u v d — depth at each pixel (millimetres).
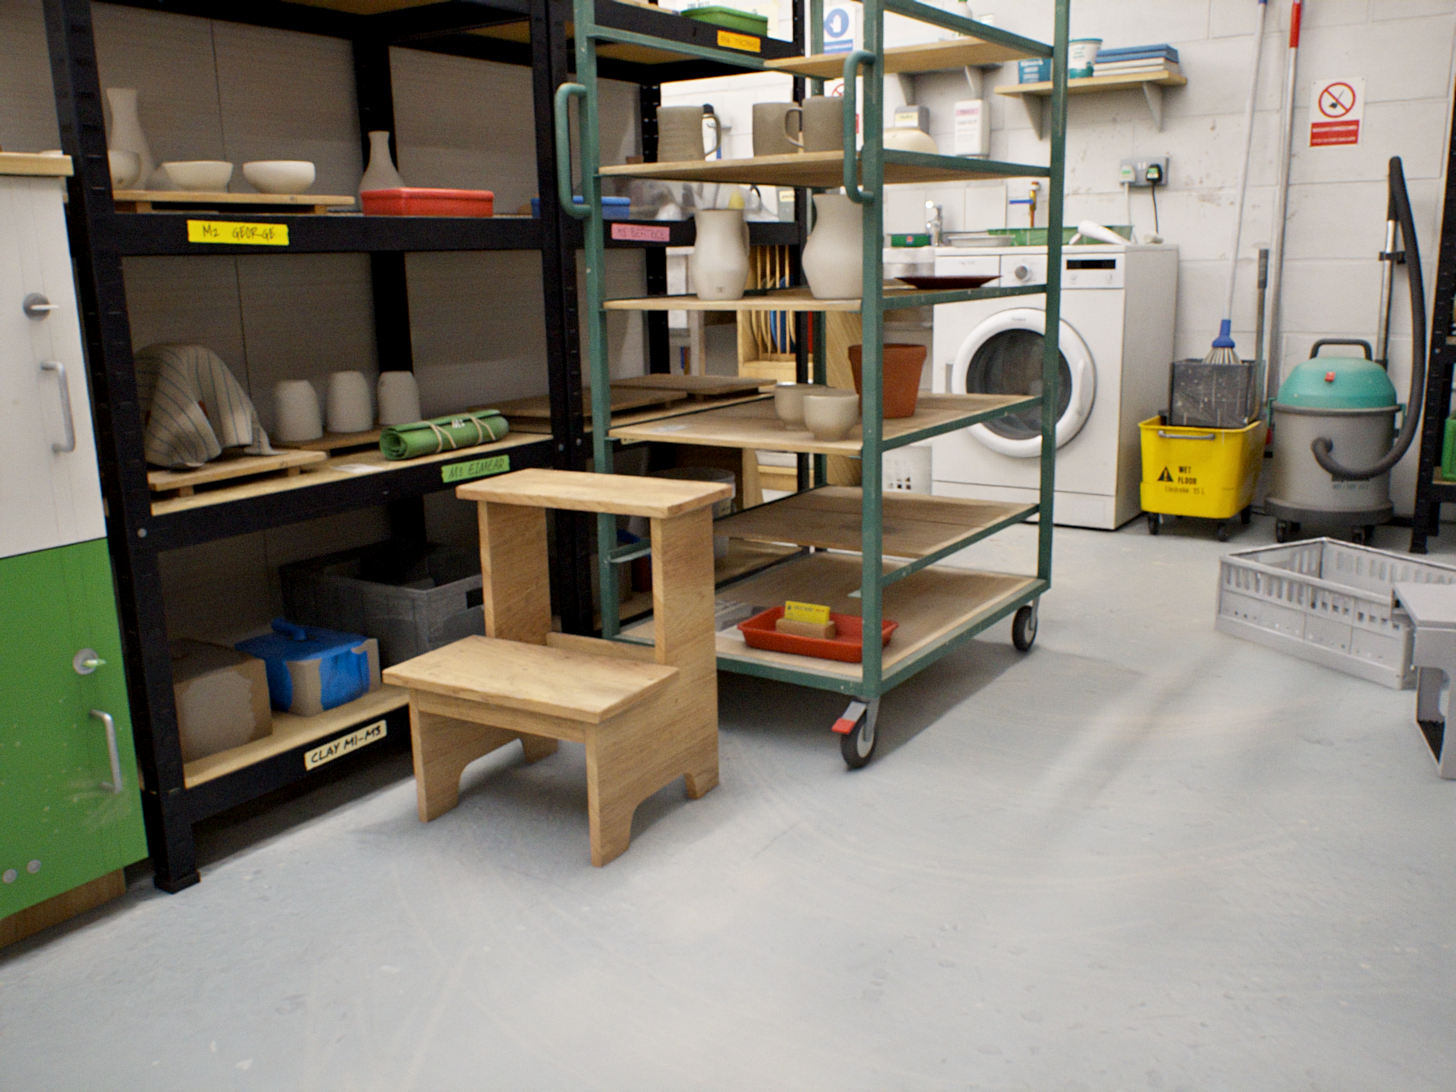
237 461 1965
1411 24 3729
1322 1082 1342
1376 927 1641
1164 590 3254
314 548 2511
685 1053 1414
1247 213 4070
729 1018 1477
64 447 1571
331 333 2492
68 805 1652
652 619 2544
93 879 1691
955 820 1975
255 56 2293
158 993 1554
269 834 1979
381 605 2235
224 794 1854
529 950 1631
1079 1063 1382
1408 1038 1412
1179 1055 1392
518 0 2173
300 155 2392
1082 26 4236
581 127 2245
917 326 4769
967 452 4111
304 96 2386
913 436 2214
